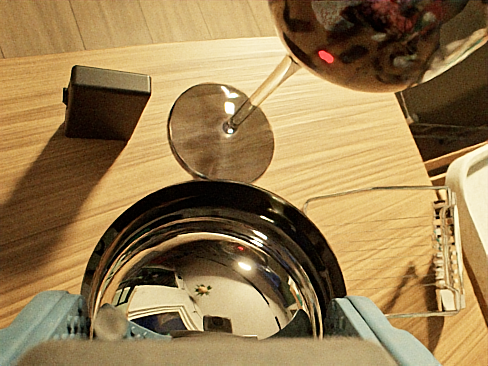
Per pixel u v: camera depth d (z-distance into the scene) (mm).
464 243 438
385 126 378
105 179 213
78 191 202
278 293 93
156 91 241
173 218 108
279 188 290
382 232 349
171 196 113
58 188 195
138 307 81
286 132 303
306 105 320
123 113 192
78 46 850
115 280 86
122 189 219
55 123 198
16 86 186
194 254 87
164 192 113
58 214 193
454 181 431
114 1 922
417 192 389
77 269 195
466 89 1146
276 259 102
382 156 367
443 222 274
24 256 179
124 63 229
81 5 864
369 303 103
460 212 426
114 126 203
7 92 183
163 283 83
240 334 85
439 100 1217
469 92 1154
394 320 339
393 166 374
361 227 334
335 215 319
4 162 178
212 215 111
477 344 407
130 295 82
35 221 185
